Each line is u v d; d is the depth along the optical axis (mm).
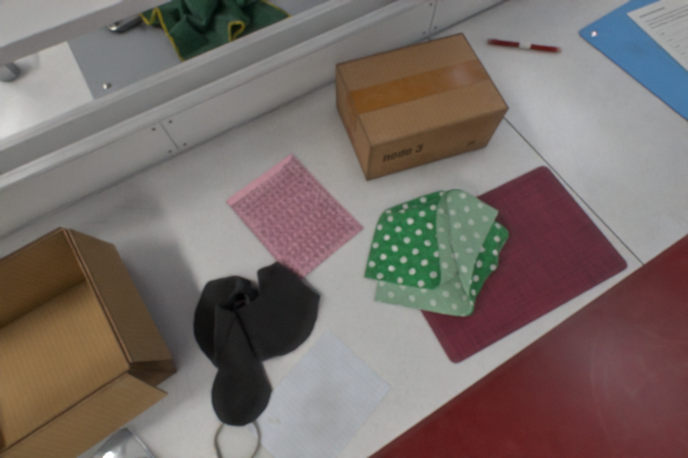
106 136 624
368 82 652
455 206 636
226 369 577
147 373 502
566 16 861
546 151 728
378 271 635
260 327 597
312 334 603
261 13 848
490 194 692
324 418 557
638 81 788
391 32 765
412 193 695
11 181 593
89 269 500
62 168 617
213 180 707
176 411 562
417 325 607
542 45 815
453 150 700
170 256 652
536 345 1458
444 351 590
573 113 761
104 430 487
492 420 1362
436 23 816
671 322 1487
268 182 701
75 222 677
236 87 671
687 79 788
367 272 636
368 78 656
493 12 867
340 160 722
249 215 677
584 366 1429
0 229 651
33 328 604
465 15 847
